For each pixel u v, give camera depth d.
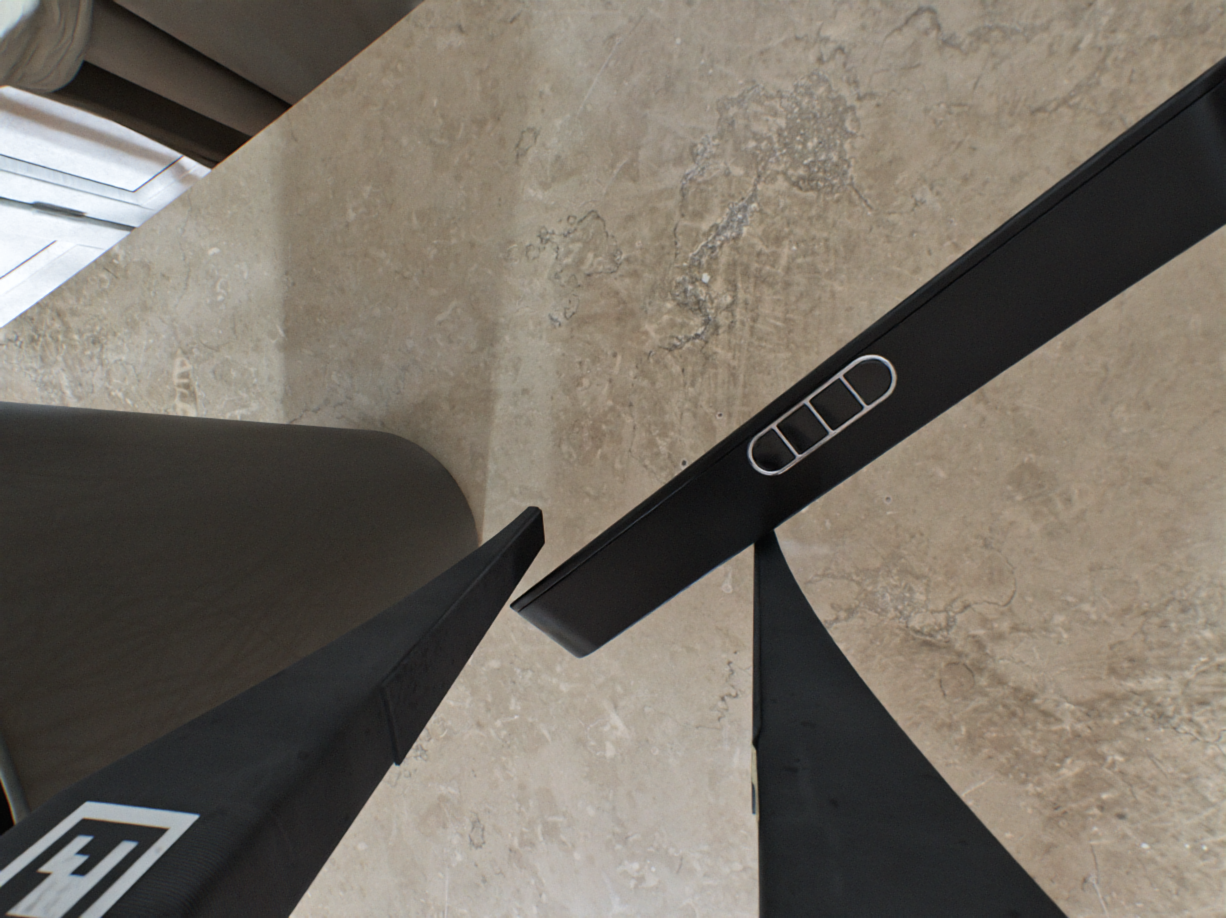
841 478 0.142
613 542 0.160
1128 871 0.388
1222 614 0.356
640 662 0.441
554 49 0.392
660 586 0.160
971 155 0.350
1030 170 0.345
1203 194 0.115
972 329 0.129
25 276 1.454
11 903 0.076
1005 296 0.126
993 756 0.395
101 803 0.088
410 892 0.518
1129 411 0.351
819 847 0.076
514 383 0.431
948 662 0.393
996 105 0.344
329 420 0.469
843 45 0.356
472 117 0.410
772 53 0.365
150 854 0.080
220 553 0.242
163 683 0.204
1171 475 0.351
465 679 0.476
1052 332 0.126
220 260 0.470
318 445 0.349
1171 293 0.339
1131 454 0.354
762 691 0.106
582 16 0.385
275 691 0.110
